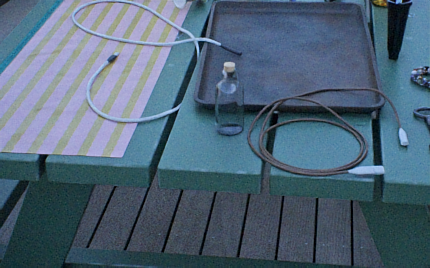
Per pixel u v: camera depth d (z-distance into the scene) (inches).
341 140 42.52
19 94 46.36
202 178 40.15
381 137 42.93
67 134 42.59
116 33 54.16
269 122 44.25
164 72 49.25
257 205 84.80
